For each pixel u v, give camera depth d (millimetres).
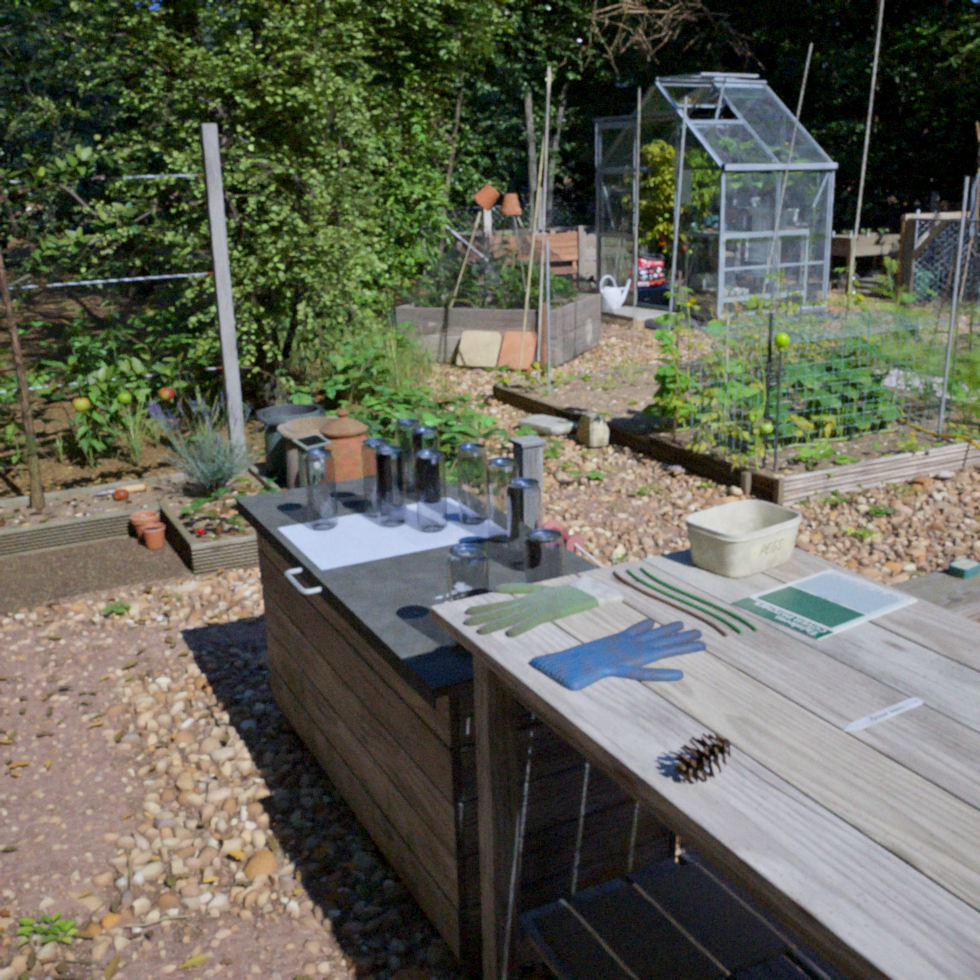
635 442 5186
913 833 938
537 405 6005
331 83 4835
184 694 2836
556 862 1813
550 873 1813
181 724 2716
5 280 3977
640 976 1485
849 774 1034
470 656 1678
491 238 11700
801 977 1478
